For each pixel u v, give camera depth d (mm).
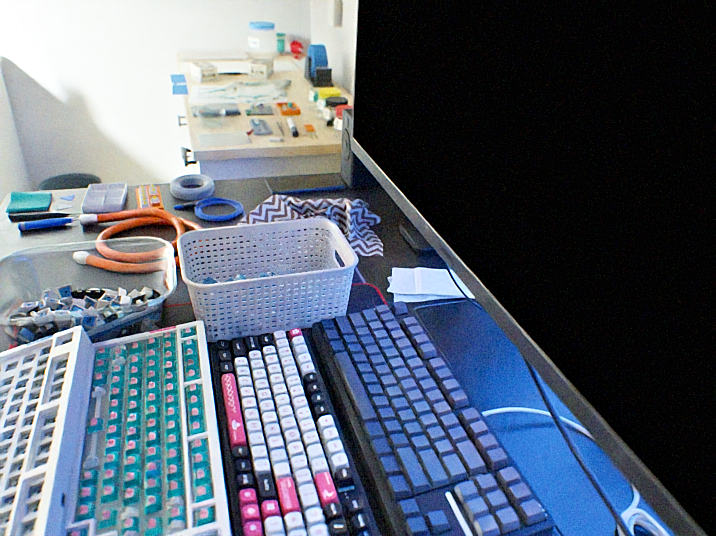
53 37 2246
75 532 489
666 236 325
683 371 324
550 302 438
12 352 680
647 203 336
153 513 512
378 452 581
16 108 2332
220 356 700
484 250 528
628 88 340
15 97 2312
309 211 1105
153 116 2493
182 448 571
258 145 1457
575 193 396
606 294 377
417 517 527
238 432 598
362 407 634
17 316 717
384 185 767
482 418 622
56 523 485
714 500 313
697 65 294
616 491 601
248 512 519
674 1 303
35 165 2459
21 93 2311
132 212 1053
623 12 337
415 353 701
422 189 649
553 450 645
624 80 342
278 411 631
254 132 1537
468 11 509
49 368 639
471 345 800
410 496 555
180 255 765
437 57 577
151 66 2393
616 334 373
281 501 533
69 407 584
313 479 570
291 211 1082
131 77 2393
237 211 1113
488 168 505
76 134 2443
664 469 345
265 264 879
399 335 732
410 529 510
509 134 467
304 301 774
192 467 550
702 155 297
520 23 436
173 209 1122
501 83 470
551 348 443
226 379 665
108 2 2239
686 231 312
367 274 948
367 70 785
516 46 444
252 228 850
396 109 699
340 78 2141
